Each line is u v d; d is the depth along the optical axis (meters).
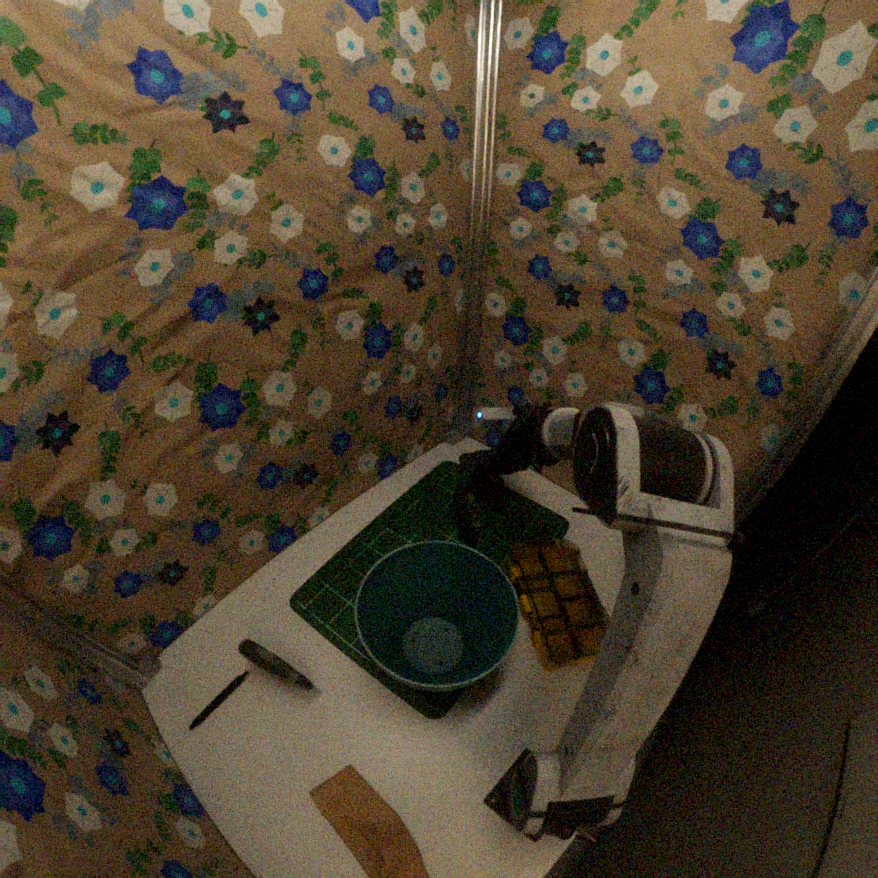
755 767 0.491
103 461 0.237
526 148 0.180
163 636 0.433
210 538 0.416
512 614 0.369
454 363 0.566
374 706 0.415
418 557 0.420
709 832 0.482
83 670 0.289
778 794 0.357
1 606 0.170
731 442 0.331
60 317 0.110
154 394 0.243
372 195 0.223
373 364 0.439
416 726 0.402
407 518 0.585
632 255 0.247
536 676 0.435
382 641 0.417
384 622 0.431
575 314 0.378
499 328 0.484
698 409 0.343
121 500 0.279
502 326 0.477
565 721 0.400
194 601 0.453
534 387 0.529
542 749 0.382
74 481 0.218
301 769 0.369
